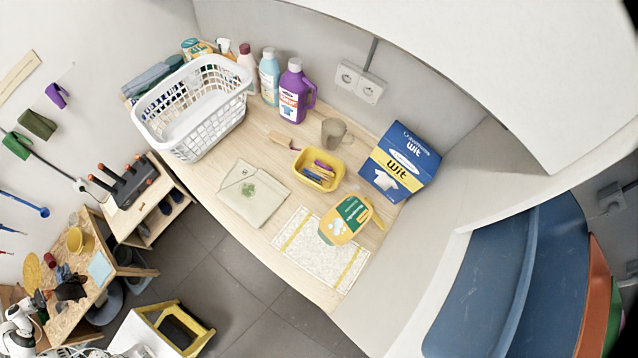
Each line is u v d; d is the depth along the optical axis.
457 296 0.229
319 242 0.660
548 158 0.126
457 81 0.177
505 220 0.225
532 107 0.119
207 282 1.333
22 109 0.407
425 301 0.258
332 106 0.869
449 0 0.122
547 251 0.222
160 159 1.485
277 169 0.779
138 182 1.109
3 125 0.333
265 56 0.701
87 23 0.502
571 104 0.078
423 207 0.534
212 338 1.128
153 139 0.563
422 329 0.235
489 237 0.245
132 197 1.098
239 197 0.699
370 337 0.292
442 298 0.257
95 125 0.846
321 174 0.739
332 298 0.577
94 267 0.799
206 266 1.389
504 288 0.149
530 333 0.145
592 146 0.069
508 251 0.182
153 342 0.655
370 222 0.698
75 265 0.778
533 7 0.064
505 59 0.118
